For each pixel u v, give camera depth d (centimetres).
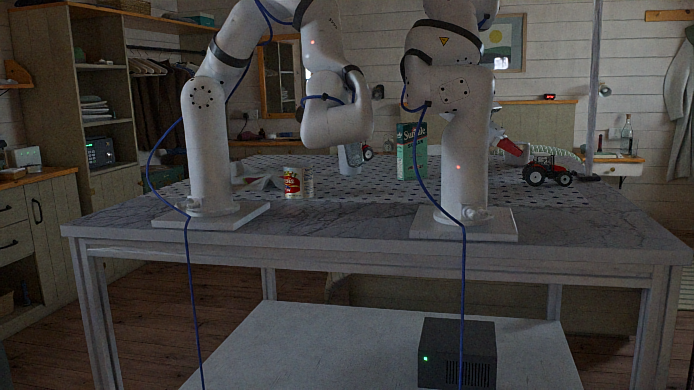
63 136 295.4
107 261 314.7
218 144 112.3
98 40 328.9
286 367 177.9
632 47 373.7
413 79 96.0
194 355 232.7
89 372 219.6
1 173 254.0
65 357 232.7
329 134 93.5
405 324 206.9
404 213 117.1
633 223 102.6
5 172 253.9
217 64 108.8
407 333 199.4
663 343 90.7
